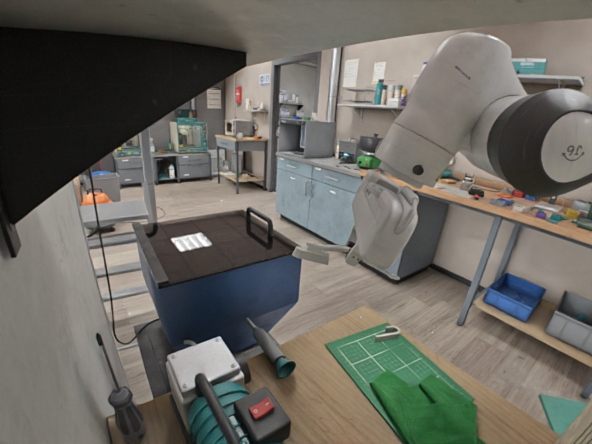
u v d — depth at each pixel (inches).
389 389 19.05
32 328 7.96
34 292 9.06
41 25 5.78
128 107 7.93
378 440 15.83
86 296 22.72
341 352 22.31
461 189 75.89
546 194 9.68
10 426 4.86
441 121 11.83
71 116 7.16
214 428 12.21
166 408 16.85
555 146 8.38
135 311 73.98
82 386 12.49
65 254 17.12
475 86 10.95
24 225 9.48
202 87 8.95
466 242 95.28
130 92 7.82
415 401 18.17
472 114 11.59
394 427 16.50
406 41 97.80
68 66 6.69
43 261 11.26
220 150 230.28
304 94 271.71
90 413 12.33
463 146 12.83
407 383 19.62
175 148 205.73
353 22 5.70
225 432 10.20
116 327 67.62
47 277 11.36
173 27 6.58
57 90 6.75
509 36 71.64
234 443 9.98
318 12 5.28
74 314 15.54
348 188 103.68
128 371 56.06
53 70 6.53
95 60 7.01
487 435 15.92
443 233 101.81
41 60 6.29
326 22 5.85
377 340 23.45
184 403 13.55
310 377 20.06
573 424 11.89
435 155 12.35
